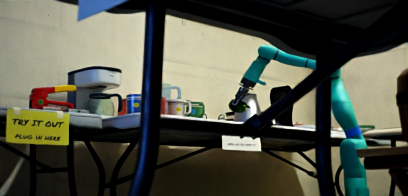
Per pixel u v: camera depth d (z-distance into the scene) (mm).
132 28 3122
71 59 2829
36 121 1943
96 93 2529
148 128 640
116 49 3025
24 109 1927
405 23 902
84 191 2753
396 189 3555
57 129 1991
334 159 3939
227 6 746
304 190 3894
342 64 660
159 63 655
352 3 807
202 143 3080
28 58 2673
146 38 659
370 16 870
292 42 936
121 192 2895
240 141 2389
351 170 2279
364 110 3805
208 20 822
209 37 3519
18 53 2643
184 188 3179
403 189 1103
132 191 624
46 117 1971
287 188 3776
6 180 2503
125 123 2111
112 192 2300
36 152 2620
